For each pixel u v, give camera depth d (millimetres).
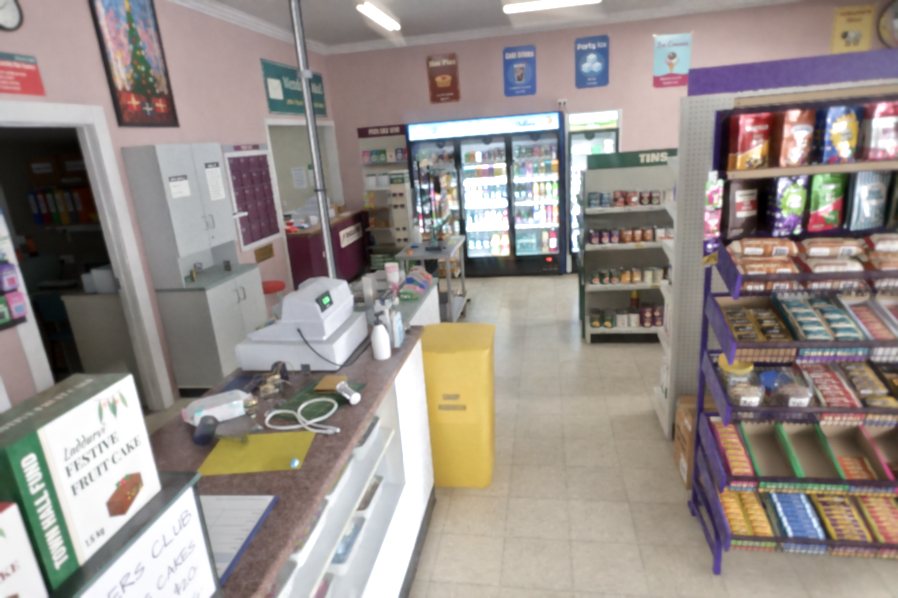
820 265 1903
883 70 2616
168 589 857
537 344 4944
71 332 4732
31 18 3240
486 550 2546
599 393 3950
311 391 2022
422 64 7341
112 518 782
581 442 3355
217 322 4229
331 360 2178
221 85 5101
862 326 2043
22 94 3165
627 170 4741
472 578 2392
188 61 4639
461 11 6007
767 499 2292
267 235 5844
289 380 2142
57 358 5055
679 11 6658
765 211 2228
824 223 2069
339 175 7904
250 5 5109
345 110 7683
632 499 2814
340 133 7788
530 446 3354
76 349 5157
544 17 6683
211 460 1622
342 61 7498
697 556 2420
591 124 6651
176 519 878
